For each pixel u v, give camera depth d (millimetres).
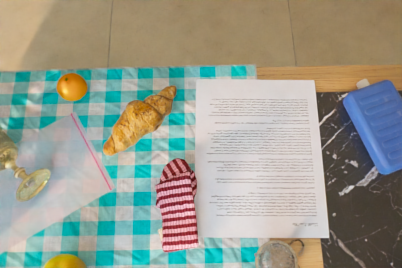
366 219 639
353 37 1815
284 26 1835
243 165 670
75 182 660
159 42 1806
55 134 689
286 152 678
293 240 627
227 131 690
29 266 614
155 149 680
